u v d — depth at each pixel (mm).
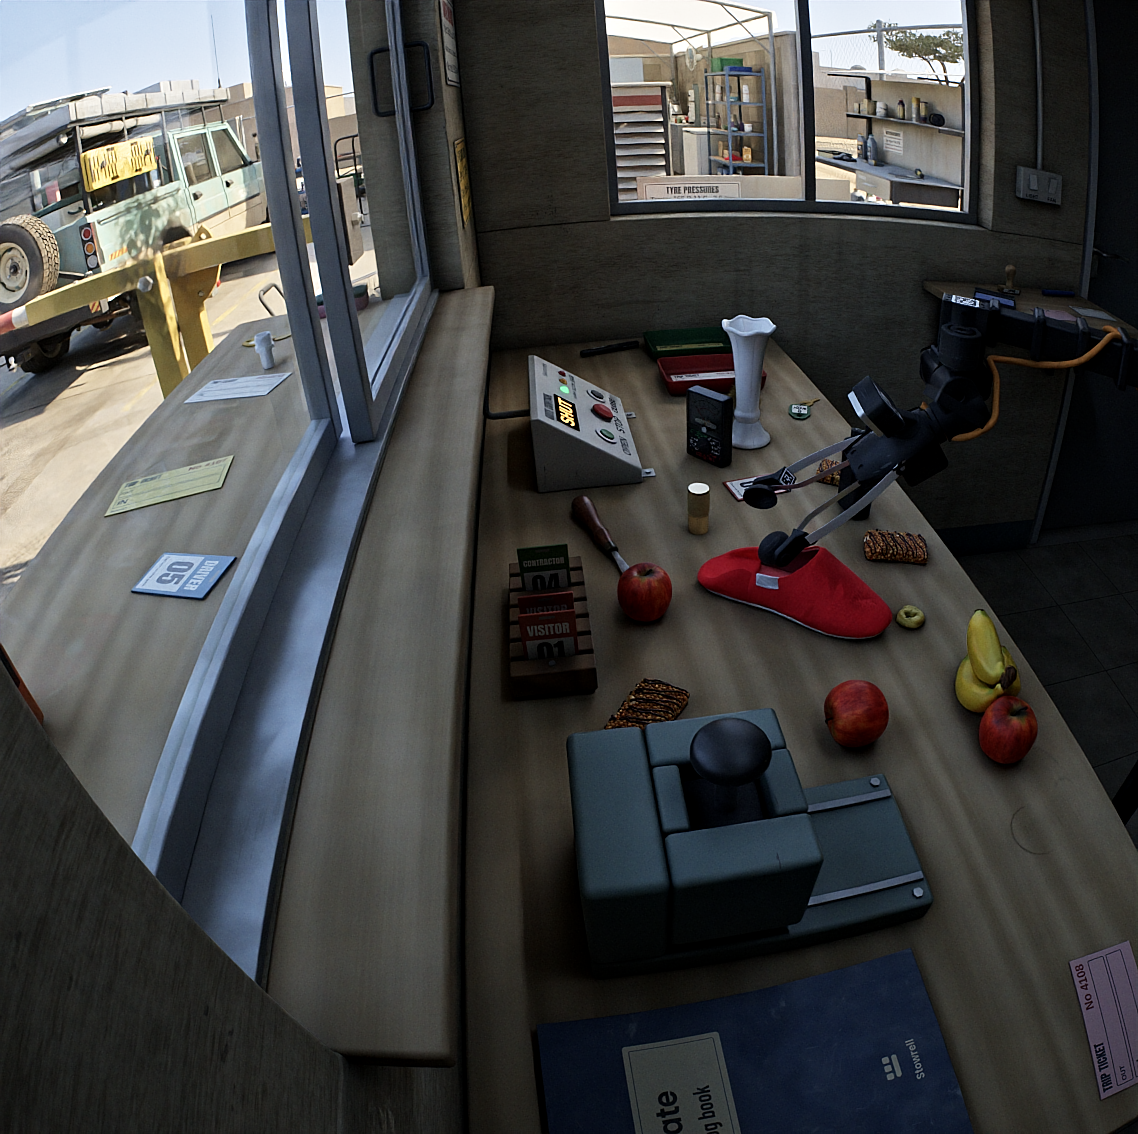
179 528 652
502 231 1549
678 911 476
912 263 1637
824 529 757
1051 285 1666
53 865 125
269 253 7949
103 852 147
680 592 941
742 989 520
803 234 1591
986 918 532
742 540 1023
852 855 581
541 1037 483
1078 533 2247
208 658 430
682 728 565
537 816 682
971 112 1451
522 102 1375
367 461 703
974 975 489
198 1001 170
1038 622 1908
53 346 5410
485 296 1179
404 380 873
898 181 3954
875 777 646
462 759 747
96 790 392
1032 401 1881
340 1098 249
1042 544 2212
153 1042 139
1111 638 1811
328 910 331
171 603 554
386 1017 284
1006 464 2003
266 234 2053
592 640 822
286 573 560
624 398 1431
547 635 788
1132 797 835
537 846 654
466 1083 466
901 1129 379
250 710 440
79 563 618
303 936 318
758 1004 491
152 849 311
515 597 890
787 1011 483
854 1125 391
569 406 1193
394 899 338
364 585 552
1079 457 2104
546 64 1325
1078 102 1333
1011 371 1822
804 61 1394
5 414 4529
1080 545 2190
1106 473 2150
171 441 832
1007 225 1568
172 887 312
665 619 901
